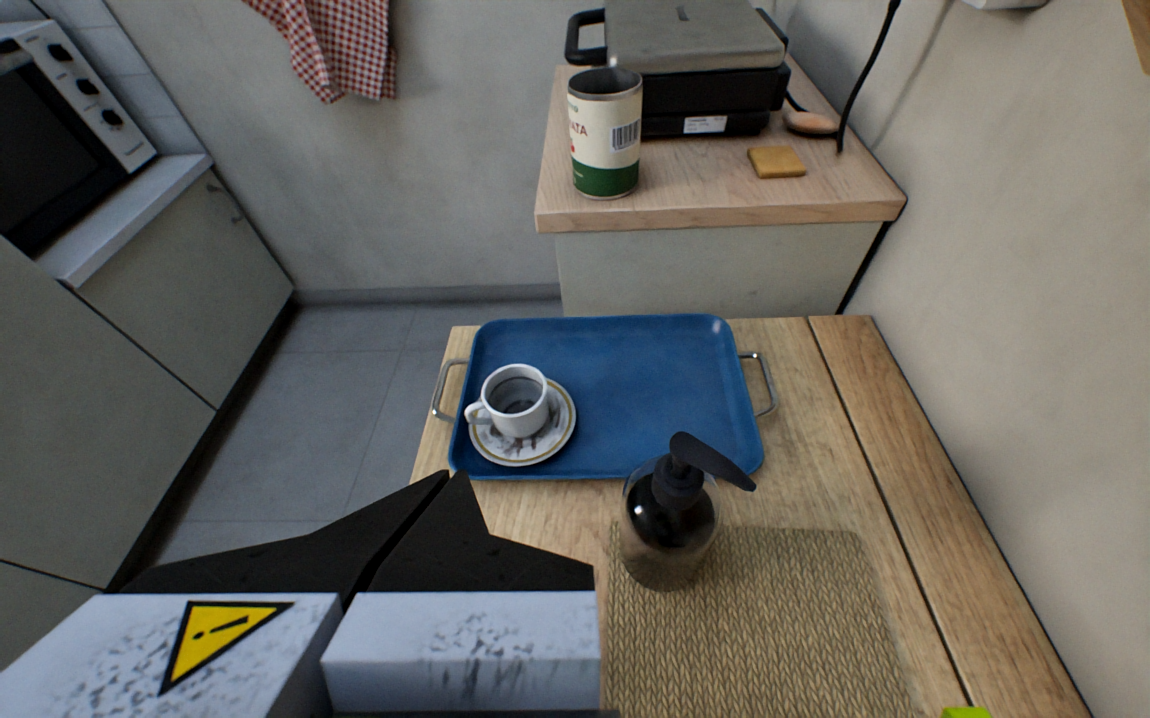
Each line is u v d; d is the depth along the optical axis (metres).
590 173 0.485
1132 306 0.279
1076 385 0.313
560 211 0.498
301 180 1.362
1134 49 0.276
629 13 0.604
